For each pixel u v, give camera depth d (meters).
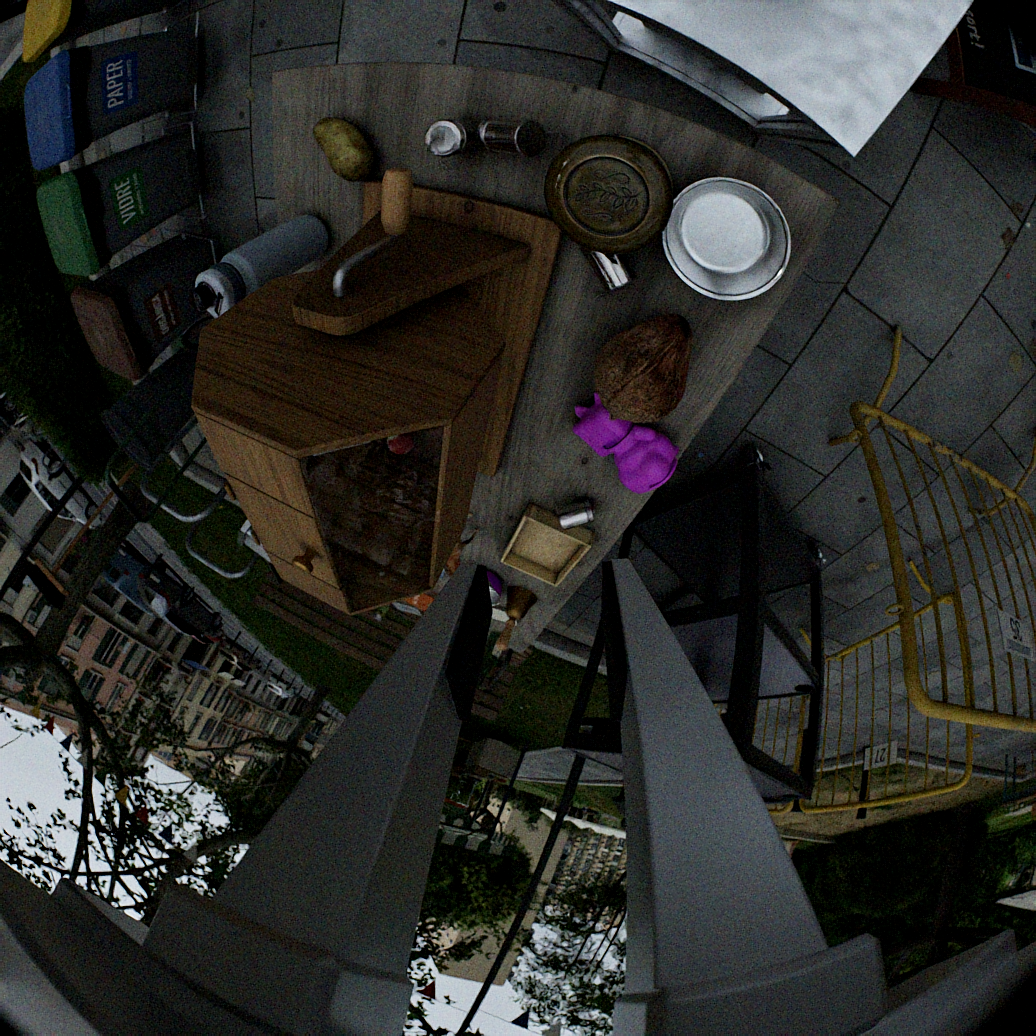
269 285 0.372
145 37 0.397
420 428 0.299
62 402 2.201
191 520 1.944
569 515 0.732
